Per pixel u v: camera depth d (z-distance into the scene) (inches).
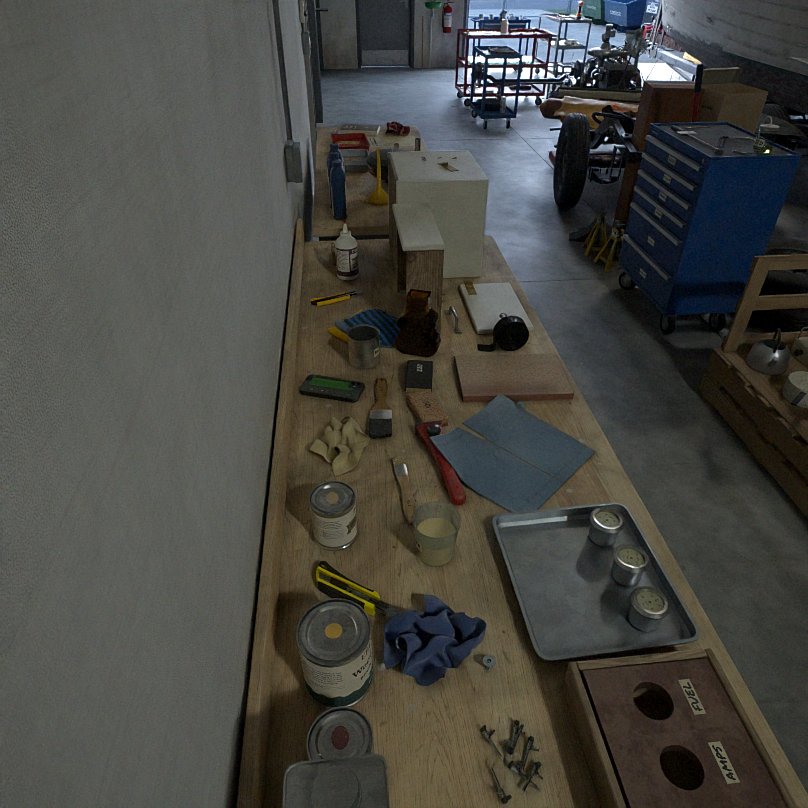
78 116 16.70
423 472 51.96
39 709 12.96
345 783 23.71
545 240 181.91
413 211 70.35
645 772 30.77
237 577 34.02
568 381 62.90
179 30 28.35
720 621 79.77
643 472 102.20
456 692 36.72
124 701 17.45
